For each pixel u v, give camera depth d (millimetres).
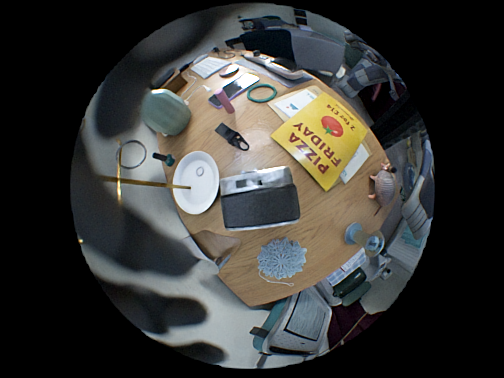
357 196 168
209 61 293
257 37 250
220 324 111
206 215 235
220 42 827
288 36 204
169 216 245
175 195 236
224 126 228
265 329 118
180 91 316
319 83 196
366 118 737
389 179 100
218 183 211
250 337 101
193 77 312
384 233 604
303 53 458
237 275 210
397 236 396
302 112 198
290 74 189
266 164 214
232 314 159
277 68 195
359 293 199
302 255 178
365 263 336
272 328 114
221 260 133
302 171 199
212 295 178
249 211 148
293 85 208
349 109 176
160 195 253
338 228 174
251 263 206
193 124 266
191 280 172
